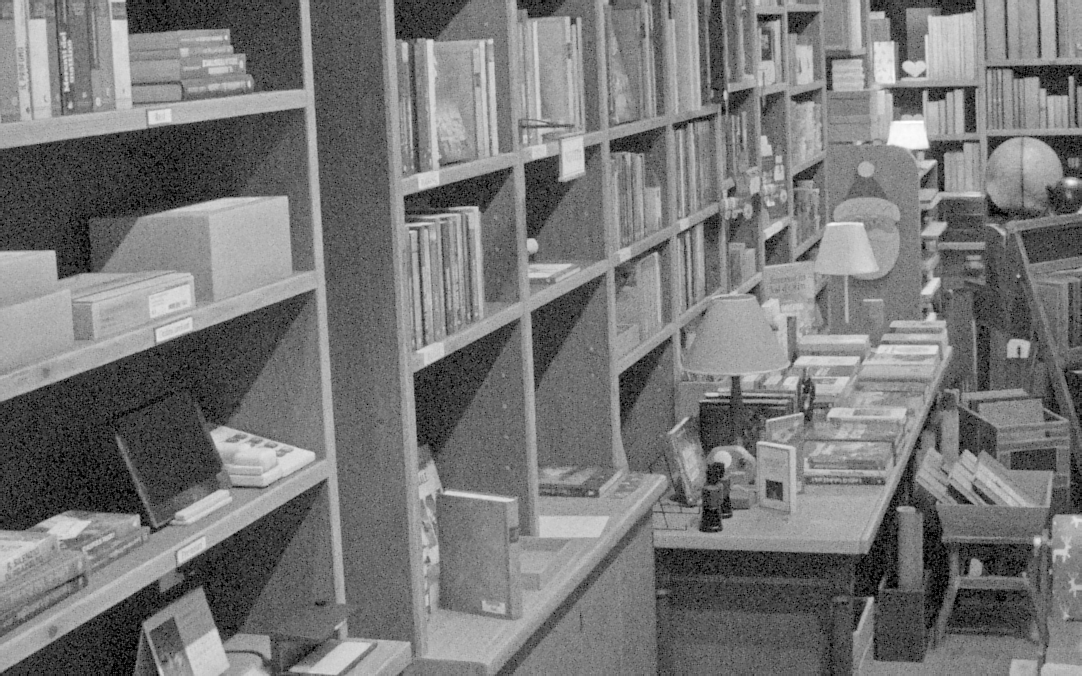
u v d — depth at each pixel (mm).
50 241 2567
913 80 8691
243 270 2680
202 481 2656
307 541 2959
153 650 2679
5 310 2100
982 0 8513
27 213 2510
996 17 8523
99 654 2689
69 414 2616
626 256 4509
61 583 2208
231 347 2948
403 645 2933
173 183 2913
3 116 2114
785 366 4940
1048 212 8732
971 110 8891
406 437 3117
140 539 2453
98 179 2692
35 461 2530
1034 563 5292
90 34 2294
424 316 3242
